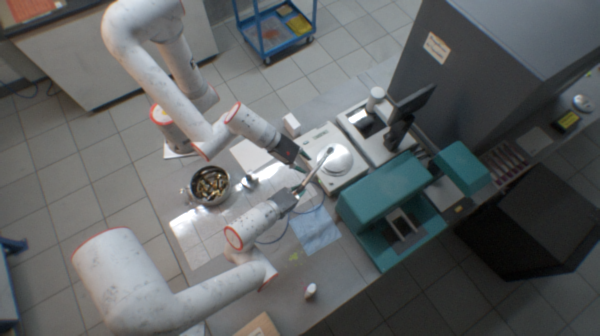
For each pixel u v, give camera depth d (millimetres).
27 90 2598
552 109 1500
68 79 2139
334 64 2742
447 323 1901
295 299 1142
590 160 2369
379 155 1346
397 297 1958
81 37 1976
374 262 1160
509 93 970
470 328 1891
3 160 2330
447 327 1891
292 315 1120
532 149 1407
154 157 2351
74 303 1930
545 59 898
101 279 586
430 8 1065
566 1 999
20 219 2146
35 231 2113
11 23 1772
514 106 977
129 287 582
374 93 1243
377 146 1364
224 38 2860
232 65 2728
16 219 2146
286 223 1259
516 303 1950
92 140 2407
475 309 1934
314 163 1305
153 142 2404
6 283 1770
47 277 1992
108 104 2529
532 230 1582
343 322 1898
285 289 1156
